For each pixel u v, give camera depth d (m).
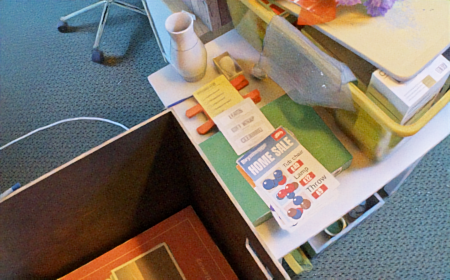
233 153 0.992
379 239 1.587
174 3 1.393
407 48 0.801
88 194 0.491
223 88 1.129
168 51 1.962
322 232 1.629
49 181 0.425
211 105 1.108
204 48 1.099
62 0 2.518
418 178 1.682
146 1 1.733
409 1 0.889
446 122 1.022
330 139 0.977
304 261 1.464
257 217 0.911
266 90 1.138
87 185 0.474
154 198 0.604
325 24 0.905
